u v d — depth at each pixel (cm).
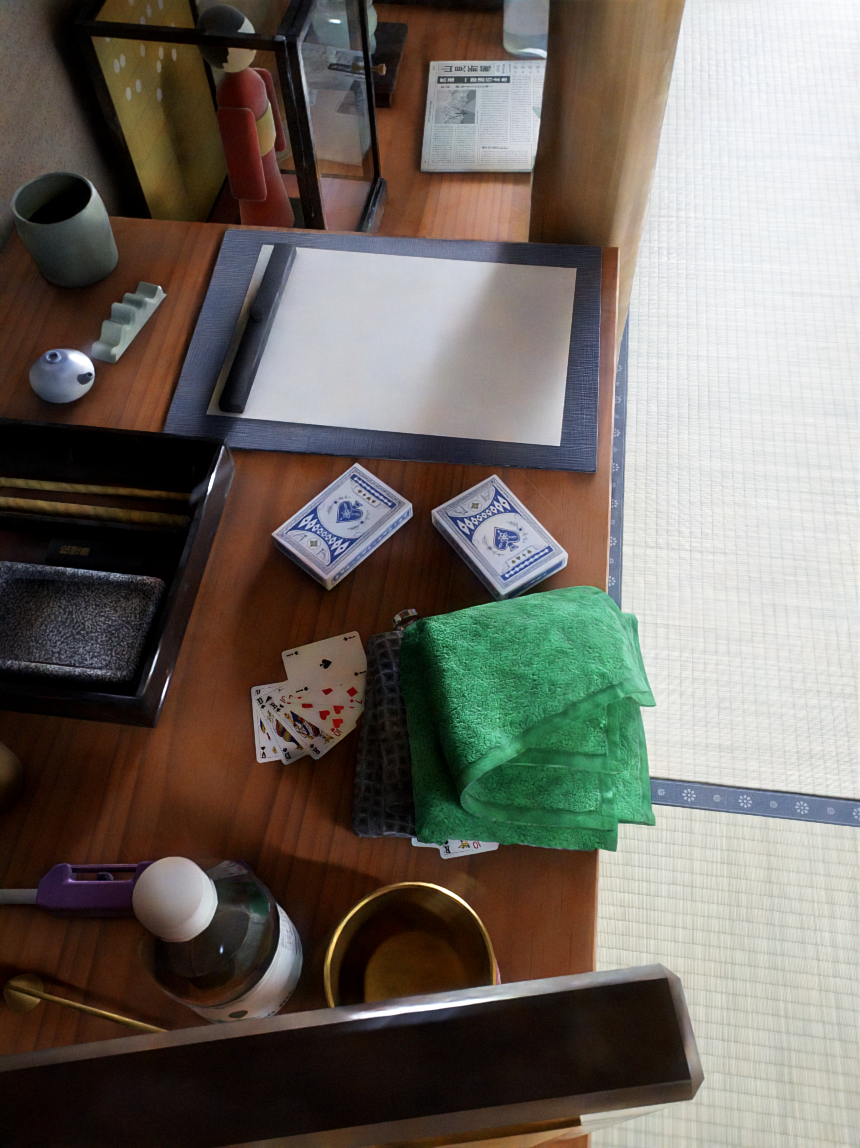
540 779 61.0
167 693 68.7
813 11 184.6
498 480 75.5
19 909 61.3
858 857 102.8
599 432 79.8
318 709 67.7
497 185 143.0
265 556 74.5
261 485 78.0
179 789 65.0
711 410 135.1
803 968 97.3
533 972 58.4
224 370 84.2
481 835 59.5
